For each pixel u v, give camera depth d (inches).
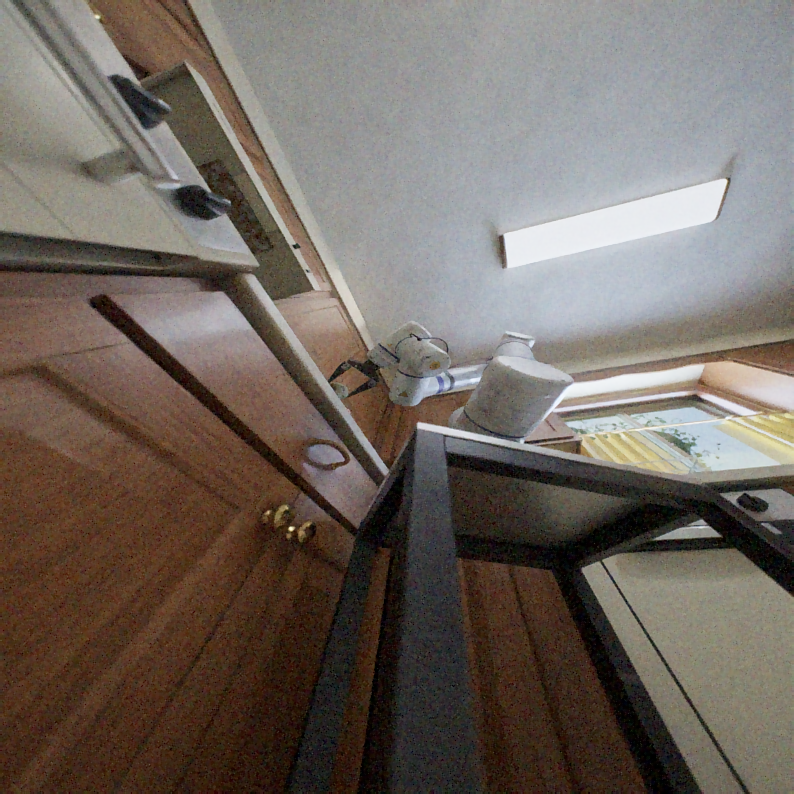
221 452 10.41
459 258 63.41
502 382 16.66
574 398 76.02
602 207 56.12
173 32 31.50
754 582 17.17
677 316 70.65
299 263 35.54
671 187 53.63
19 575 5.41
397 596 5.41
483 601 19.24
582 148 50.40
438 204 56.77
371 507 15.70
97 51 8.71
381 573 21.52
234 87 40.79
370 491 22.37
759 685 13.41
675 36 41.80
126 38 24.63
